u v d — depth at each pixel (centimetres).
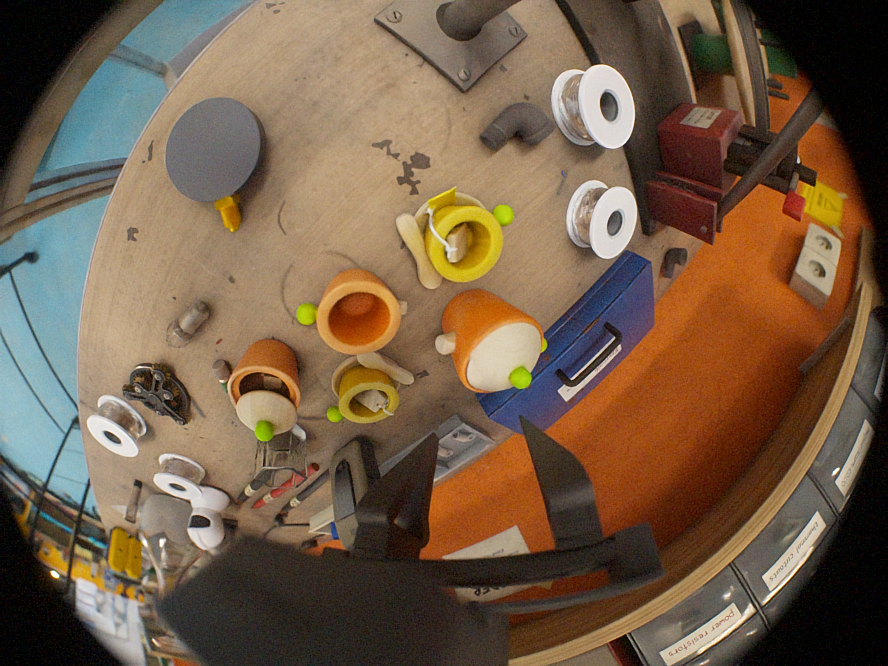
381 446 33.2
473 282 23.4
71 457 86.4
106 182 15.5
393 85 12.7
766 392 19.0
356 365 23.2
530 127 14.7
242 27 6.9
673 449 26.8
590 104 13.3
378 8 8.9
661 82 14.2
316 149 13.7
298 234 16.5
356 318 20.1
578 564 6.5
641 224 26.0
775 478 8.5
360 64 11.2
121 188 9.0
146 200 10.6
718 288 31.0
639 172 20.3
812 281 13.7
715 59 13.6
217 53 7.4
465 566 8.1
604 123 14.4
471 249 19.3
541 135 14.9
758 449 16.9
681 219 19.8
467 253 19.2
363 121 13.6
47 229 33.6
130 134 41.7
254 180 13.4
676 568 12.0
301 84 10.9
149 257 12.6
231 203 12.6
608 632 10.2
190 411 20.7
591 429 37.2
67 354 62.9
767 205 25.0
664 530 21.4
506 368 17.9
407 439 34.0
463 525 40.8
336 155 14.4
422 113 14.3
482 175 18.1
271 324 19.4
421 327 24.3
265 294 17.9
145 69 22.8
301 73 10.5
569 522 8.0
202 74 7.8
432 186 17.6
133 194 9.8
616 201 18.9
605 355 25.5
